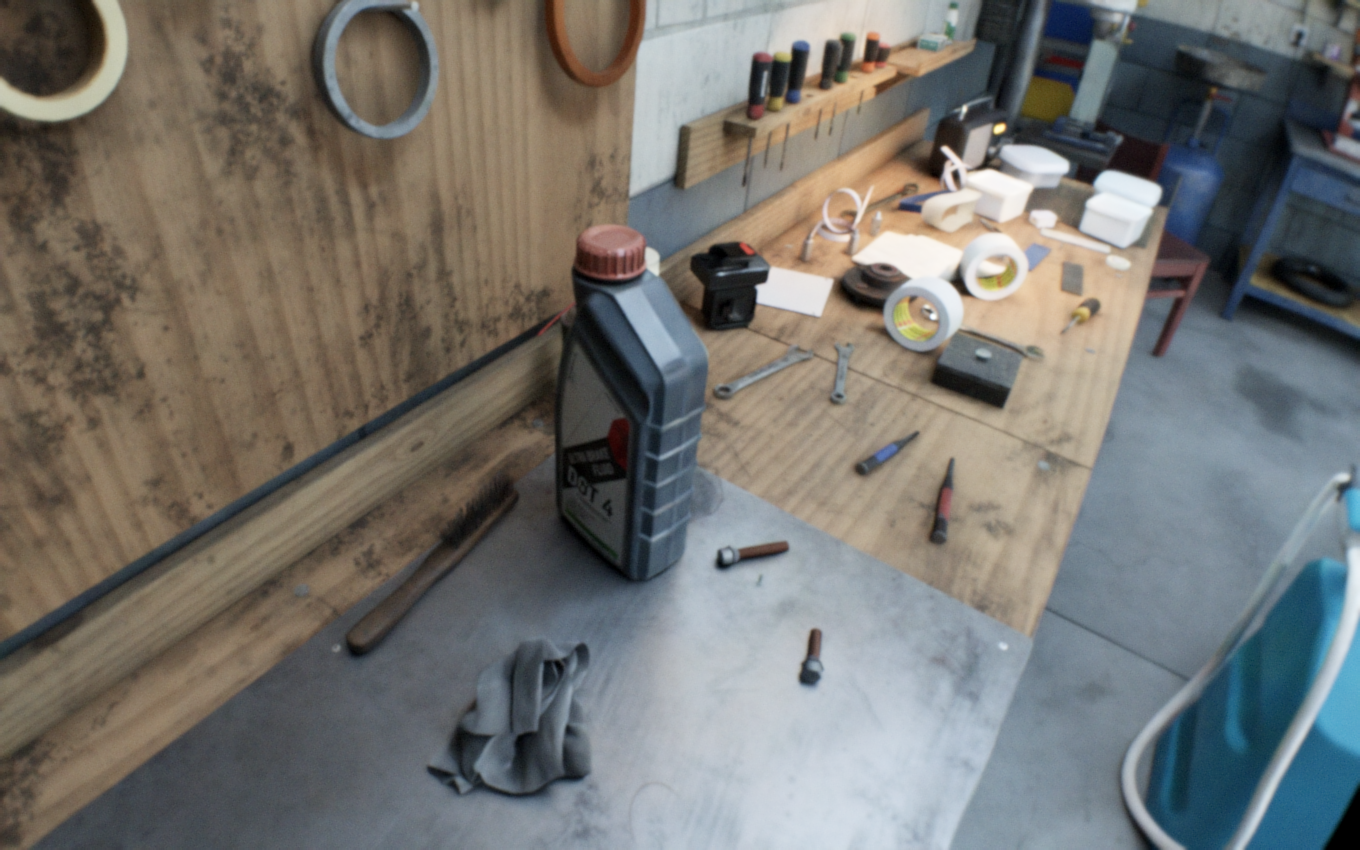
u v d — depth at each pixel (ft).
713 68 3.761
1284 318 10.474
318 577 2.652
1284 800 3.507
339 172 2.227
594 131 3.101
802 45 3.987
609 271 2.171
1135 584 6.328
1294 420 8.334
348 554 2.743
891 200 5.616
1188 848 4.116
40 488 1.863
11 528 1.835
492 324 3.077
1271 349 9.698
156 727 2.155
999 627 2.500
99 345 1.856
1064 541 2.832
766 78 3.767
